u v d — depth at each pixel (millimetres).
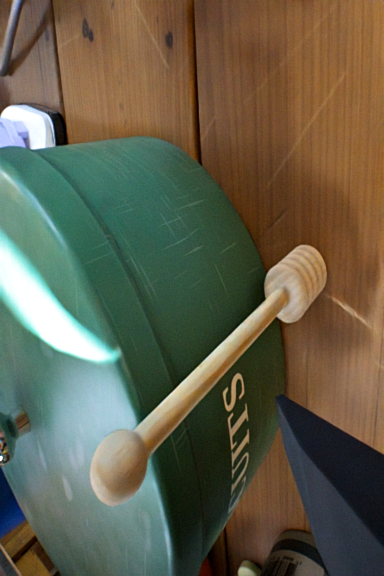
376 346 151
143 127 199
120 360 100
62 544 164
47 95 247
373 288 146
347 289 153
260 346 157
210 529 132
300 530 199
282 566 183
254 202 169
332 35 134
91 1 203
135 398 100
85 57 215
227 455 134
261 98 156
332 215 149
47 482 152
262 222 169
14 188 113
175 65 178
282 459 194
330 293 157
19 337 133
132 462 70
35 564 1465
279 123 154
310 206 154
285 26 143
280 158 157
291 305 137
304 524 196
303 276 139
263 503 211
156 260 125
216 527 138
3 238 125
